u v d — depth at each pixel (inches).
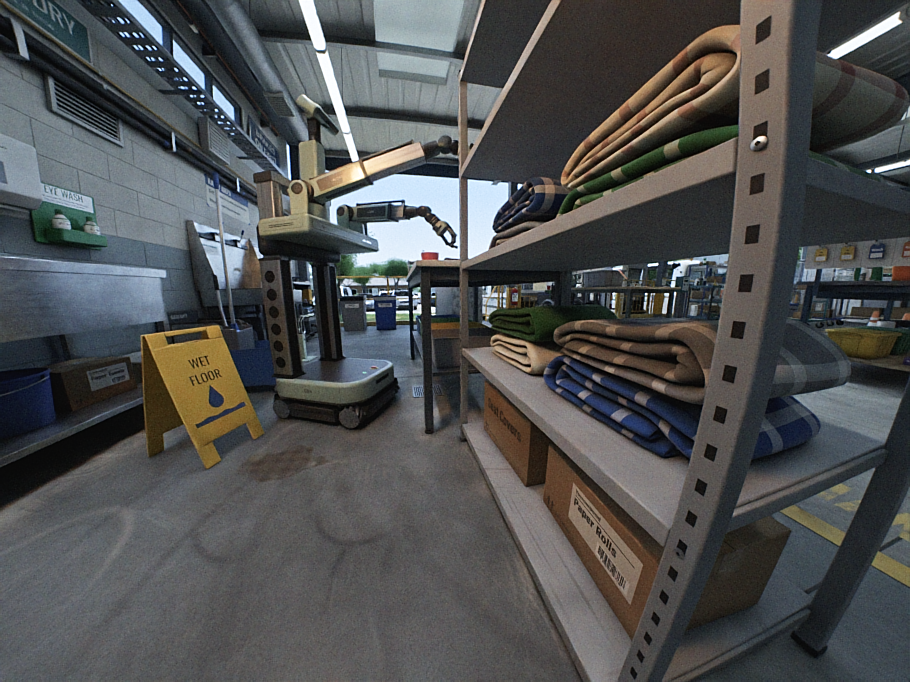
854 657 14.40
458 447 43.33
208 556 23.51
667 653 9.05
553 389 22.83
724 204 9.29
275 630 17.86
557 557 20.73
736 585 14.43
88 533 24.58
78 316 35.07
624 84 18.86
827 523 24.32
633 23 13.77
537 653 16.59
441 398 63.95
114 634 16.46
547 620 18.70
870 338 65.07
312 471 37.12
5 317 26.78
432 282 98.24
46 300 31.03
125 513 27.70
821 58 8.11
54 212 46.76
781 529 14.43
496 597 20.63
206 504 30.11
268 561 23.49
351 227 55.73
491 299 396.39
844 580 13.56
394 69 133.76
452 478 35.84
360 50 116.38
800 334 12.66
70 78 47.72
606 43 15.34
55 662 14.75
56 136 46.37
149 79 69.58
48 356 46.16
